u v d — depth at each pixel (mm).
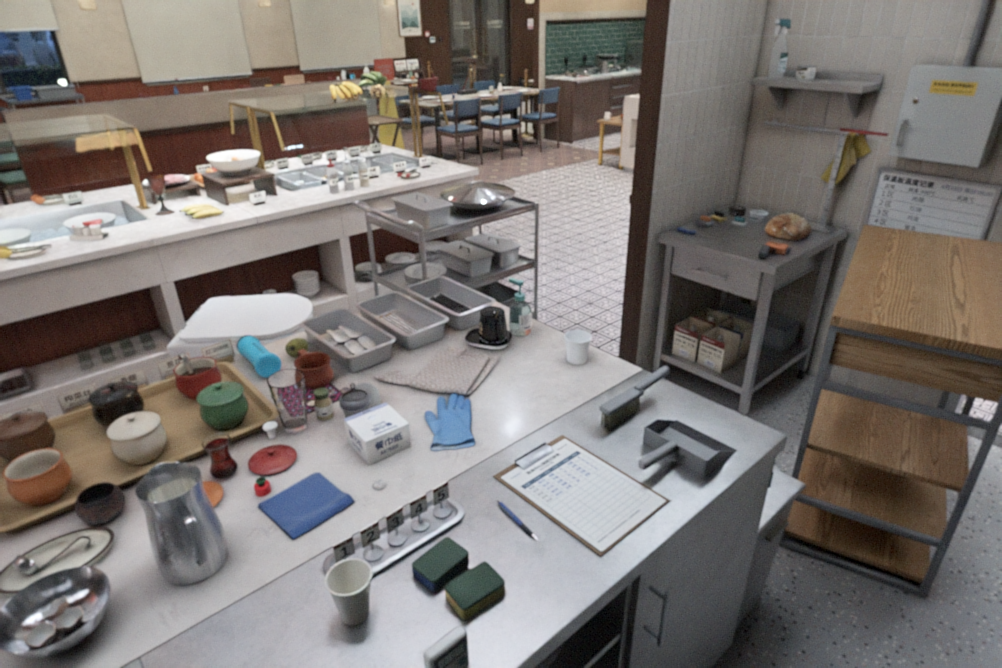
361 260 4179
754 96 3235
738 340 3151
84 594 1123
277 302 3126
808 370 3503
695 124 2985
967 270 2247
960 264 2299
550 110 9500
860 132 2805
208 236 3164
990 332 1830
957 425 2279
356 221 3698
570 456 1482
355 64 10939
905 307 1987
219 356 1891
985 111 2457
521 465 1447
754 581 2028
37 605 1095
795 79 2930
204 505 1152
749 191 3421
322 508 1335
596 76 9201
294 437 1570
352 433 1494
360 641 1062
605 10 9735
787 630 2084
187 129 5053
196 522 1081
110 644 1064
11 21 7809
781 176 3264
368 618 1102
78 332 3201
